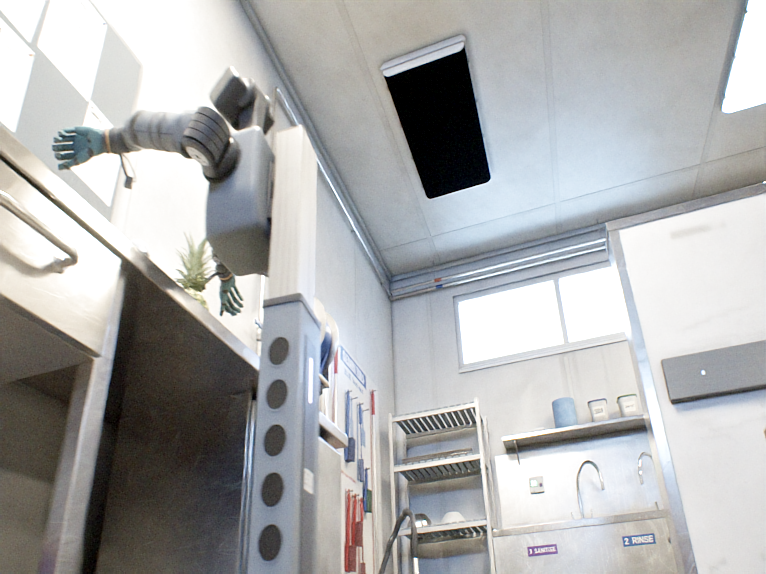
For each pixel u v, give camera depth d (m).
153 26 2.347
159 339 1.356
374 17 3.364
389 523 4.485
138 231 2.067
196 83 2.613
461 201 4.760
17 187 0.882
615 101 3.968
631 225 2.136
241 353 1.453
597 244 5.068
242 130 1.369
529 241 5.268
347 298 4.288
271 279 1.248
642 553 3.480
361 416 4.060
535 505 4.446
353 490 3.783
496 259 5.354
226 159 1.297
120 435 1.727
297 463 1.069
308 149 1.424
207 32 2.784
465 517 4.594
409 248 5.267
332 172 4.349
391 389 5.126
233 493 1.523
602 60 3.687
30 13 1.698
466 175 4.361
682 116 4.110
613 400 4.539
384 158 4.310
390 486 4.657
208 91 2.709
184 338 1.358
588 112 4.038
